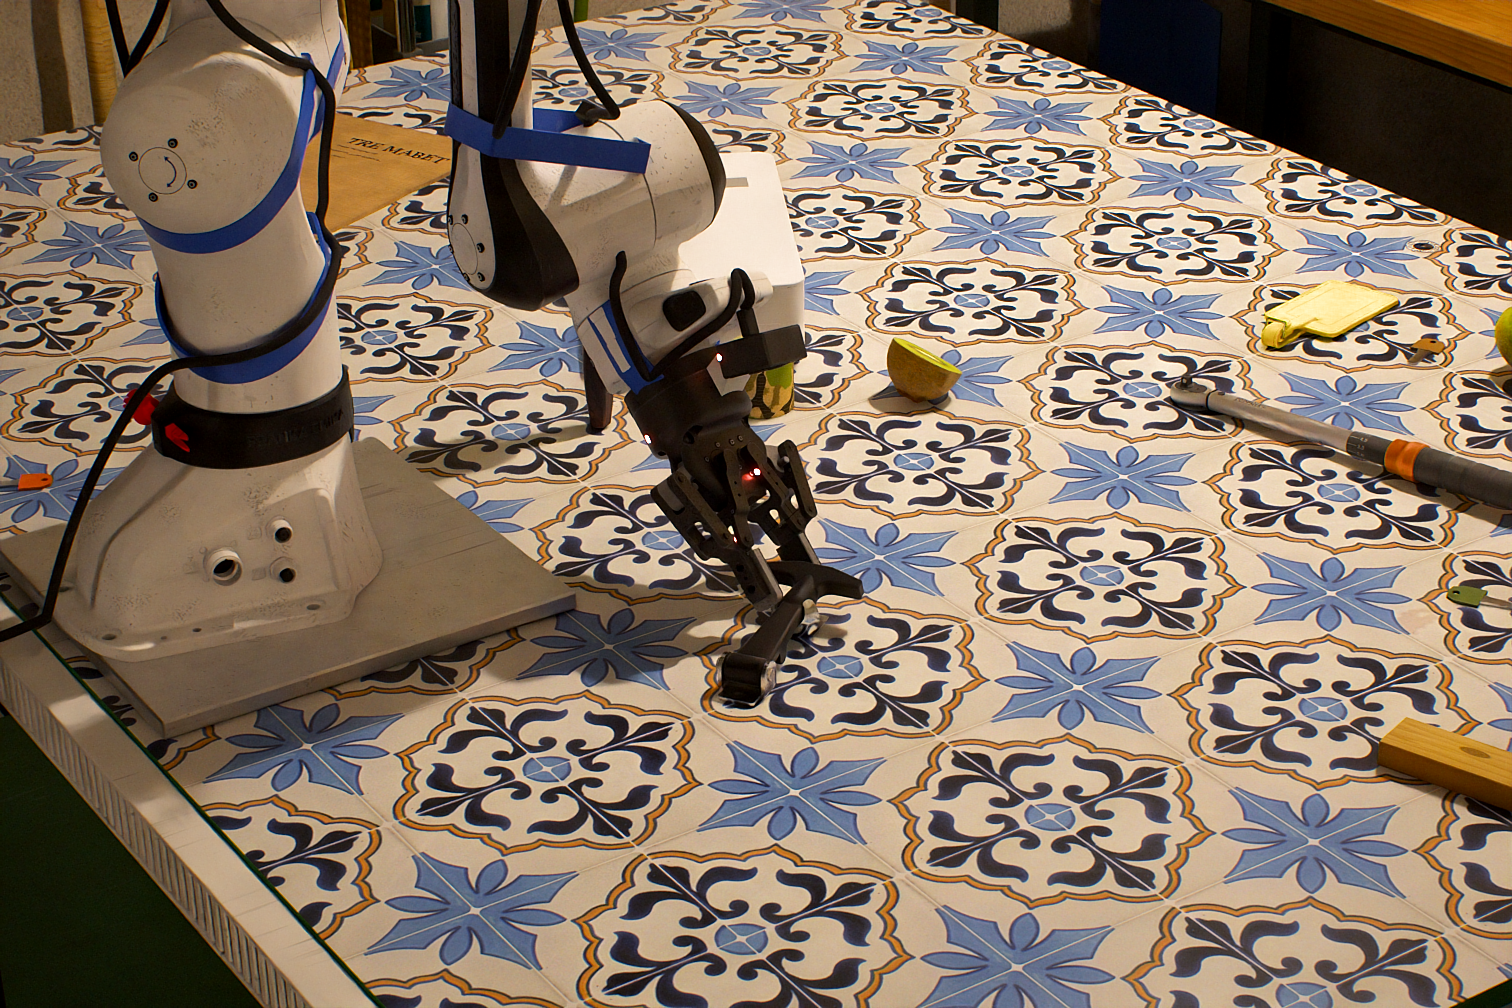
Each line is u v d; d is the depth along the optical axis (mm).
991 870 1713
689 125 1908
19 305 2490
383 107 2923
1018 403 2282
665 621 1984
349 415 1975
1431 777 1785
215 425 1924
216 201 1787
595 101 2928
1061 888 1696
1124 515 2110
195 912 1755
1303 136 4100
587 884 1708
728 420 1982
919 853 1730
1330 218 2614
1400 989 1604
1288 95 4098
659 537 2093
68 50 3557
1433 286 2473
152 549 1920
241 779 1816
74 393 2329
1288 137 4125
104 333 2434
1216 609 1985
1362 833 1741
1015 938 1653
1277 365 2336
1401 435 2219
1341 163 4049
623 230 1884
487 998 1611
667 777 1809
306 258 1891
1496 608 1980
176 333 1919
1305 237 2575
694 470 1950
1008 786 1793
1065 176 2719
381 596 1993
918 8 3179
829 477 2173
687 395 1956
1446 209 3905
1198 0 4074
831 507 2130
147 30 1827
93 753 1852
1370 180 4012
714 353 1975
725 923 1670
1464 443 2205
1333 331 2375
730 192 2492
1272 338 2356
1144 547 2066
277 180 1827
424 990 1619
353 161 2775
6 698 1984
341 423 1962
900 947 1647
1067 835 1744
